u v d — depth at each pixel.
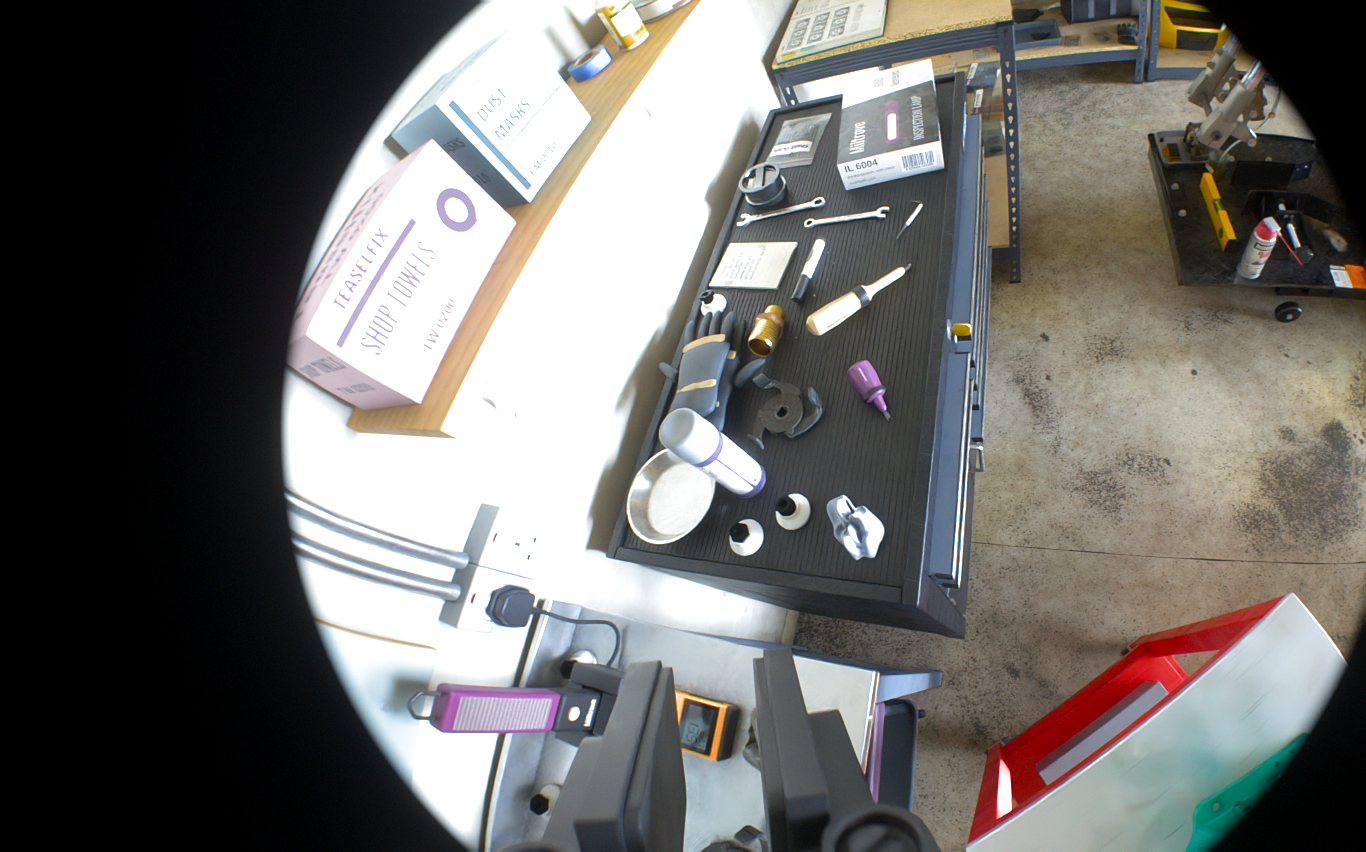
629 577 0.805
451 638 0.517
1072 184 1.848
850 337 0.738
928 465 0.601
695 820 0.507
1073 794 0.451
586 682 0.567
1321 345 1.285
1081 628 1.204
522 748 0.570
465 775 0.510
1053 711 0.978
